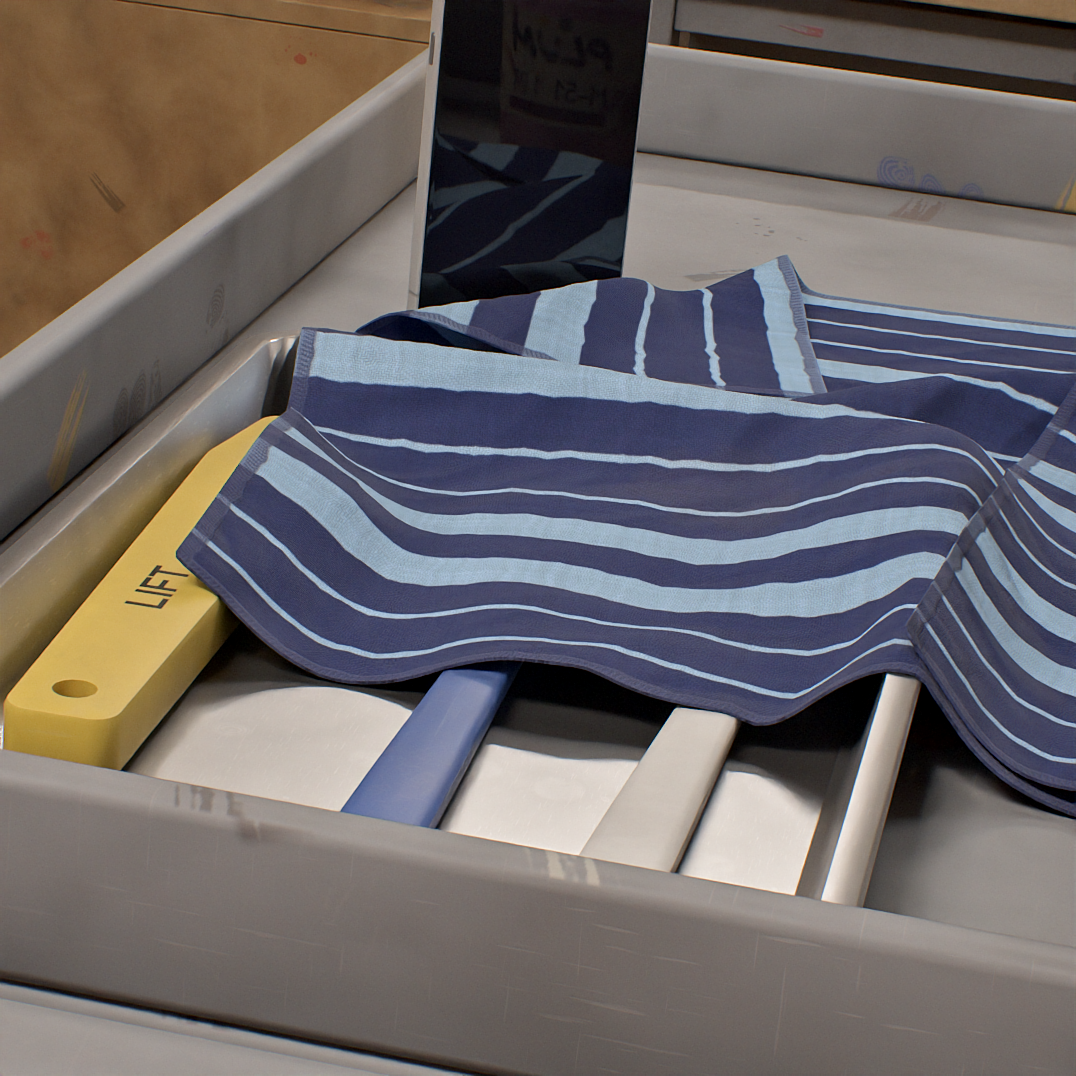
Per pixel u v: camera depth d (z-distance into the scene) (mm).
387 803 654
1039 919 656
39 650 724
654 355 1004
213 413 846
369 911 566
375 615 770
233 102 2328
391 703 726
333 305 1033
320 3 2294
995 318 1092
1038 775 709
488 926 562
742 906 551
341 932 569
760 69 1259
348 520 796
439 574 795
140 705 677
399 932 566
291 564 767
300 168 1029
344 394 892
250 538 761
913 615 719
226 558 745
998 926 652
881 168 1261
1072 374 966
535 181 1002
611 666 725
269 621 740
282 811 568
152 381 904
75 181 2376
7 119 2372
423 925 564
